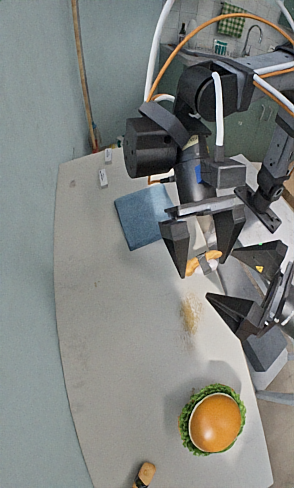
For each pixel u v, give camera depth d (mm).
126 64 1109
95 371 340
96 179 531
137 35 911
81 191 510
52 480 150
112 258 436
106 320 382
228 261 947
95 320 380
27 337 243
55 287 398
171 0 91
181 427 267
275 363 851
